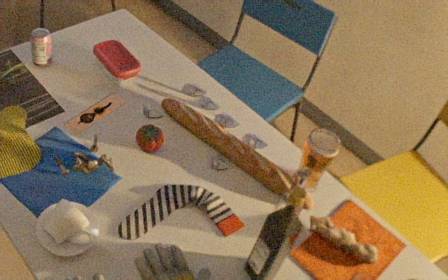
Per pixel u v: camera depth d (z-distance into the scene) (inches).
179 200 48.14
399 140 82.95
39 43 59.74
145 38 68.05
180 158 52.38
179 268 42.27
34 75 61.40
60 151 52.41
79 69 62.58
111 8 127.39
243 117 57.33
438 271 42.55
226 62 82.46
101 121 55.97
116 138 54.15
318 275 42.33
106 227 45.80
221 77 79.49
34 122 55.38
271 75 80.46
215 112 57.77
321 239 45.15
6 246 76.10
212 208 47.28
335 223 46.51
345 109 91.10
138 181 49.93
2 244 76.33
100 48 61.72
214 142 52.82
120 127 55.40
